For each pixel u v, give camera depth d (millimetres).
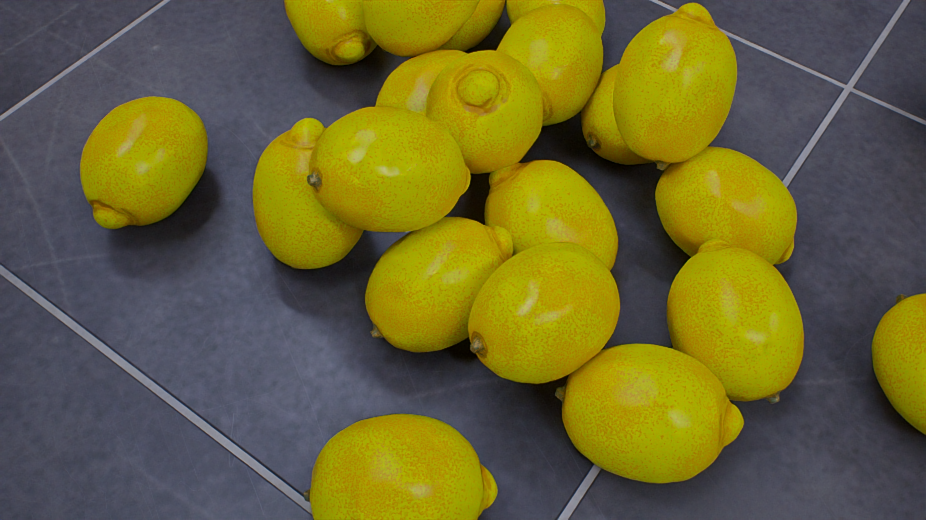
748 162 543
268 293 571
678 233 556
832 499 500
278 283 575
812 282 583
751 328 483
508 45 589
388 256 513
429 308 497
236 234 597
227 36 707
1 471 501
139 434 515
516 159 540
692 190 539
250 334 554
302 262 550
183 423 519
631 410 458
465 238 505
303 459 508
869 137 658
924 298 507
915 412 492
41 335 551
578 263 472
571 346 460
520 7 655
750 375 486
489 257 506
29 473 500
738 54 706
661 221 572
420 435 444
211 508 491
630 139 544
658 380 461
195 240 594
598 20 652
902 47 714
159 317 559
